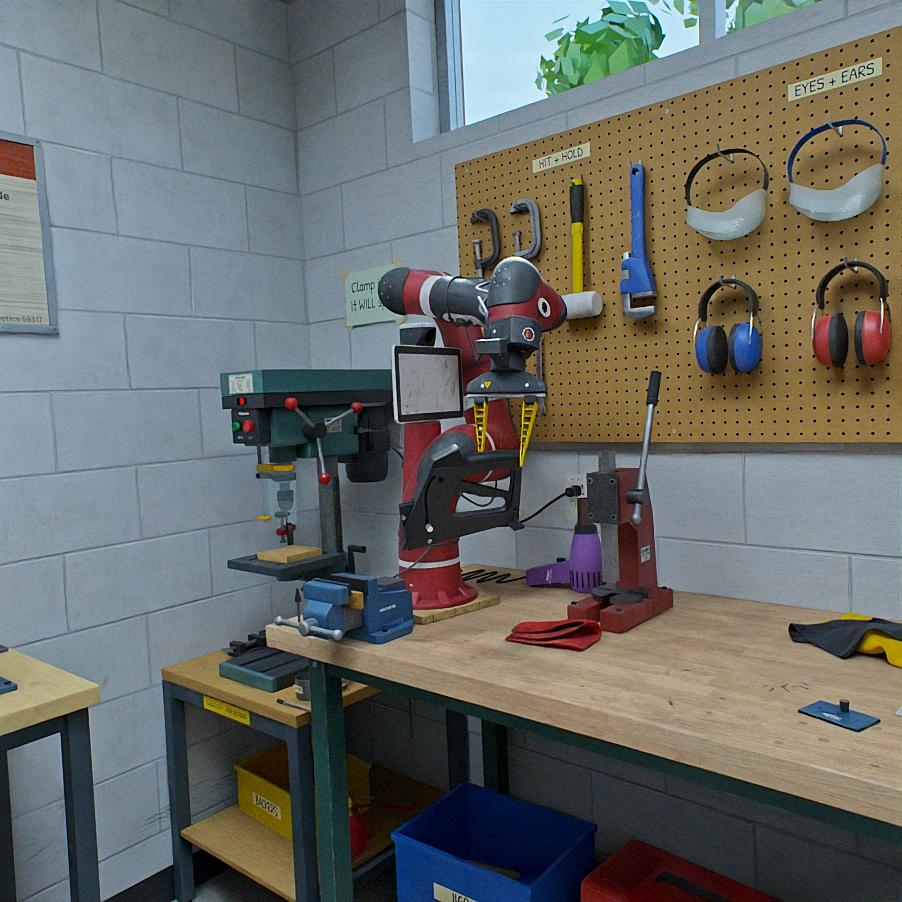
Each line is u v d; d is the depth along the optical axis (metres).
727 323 1.660
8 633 1.901
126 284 2.112
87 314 2.035
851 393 1.518
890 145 1.446
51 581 1.973
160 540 2.189
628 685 1.238
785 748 1.006
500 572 2.067
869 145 1.467
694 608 1.651
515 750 2.158
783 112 1.558
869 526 1.541
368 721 2.544
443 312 1.659
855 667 1.278
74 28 2.013
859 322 1.431
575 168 1.865
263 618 2.450
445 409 1.769
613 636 1.486
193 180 2.261
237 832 2.155
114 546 2.092
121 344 2.102
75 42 2.014
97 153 2.054
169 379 2.206
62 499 1.991
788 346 1.585
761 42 1.601
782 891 1.713
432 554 1.694
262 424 1.973
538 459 2.031
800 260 1.558
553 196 1.909
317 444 2.042
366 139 2.341
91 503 2.045
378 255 2.347
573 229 1.840
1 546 1.887
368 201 2.356
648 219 1.756
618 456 1.881
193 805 2.276
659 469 1.815
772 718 1.096
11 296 1.894
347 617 1.498
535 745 2.112
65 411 1.995
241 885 2.281
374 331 2.384
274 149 2.472
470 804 1.996
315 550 2.091
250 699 1.910
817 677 1.241
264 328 2.445
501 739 2.124
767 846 1.726
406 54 2.213
